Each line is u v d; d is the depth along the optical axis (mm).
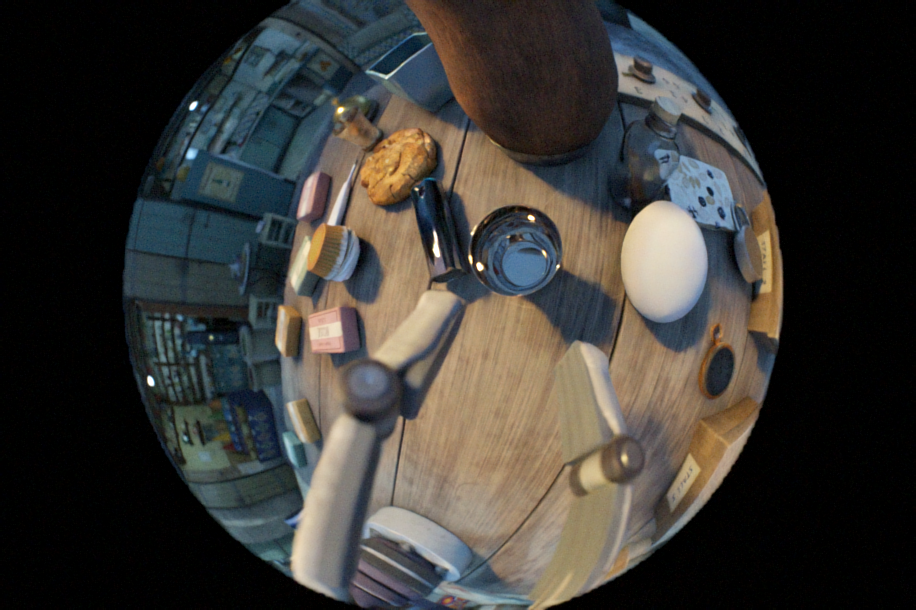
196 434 1184
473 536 158
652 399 112
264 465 1777
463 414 181
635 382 121
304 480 343
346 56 1641
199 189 973
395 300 221
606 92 71
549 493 136
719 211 76
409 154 196
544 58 57
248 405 1858
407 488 202
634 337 126
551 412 149
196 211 923
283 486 1612
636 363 123
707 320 94
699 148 85
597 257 143
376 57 1629
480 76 81
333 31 1175
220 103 1126
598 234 143
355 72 1994
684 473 63
